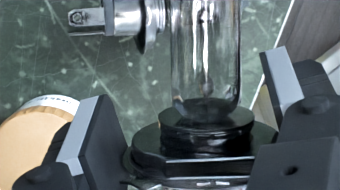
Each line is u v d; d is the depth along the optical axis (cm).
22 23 35.9
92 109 16.4
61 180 13.1
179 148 16.1
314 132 11.8
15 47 36.2
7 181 33.6
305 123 12.2
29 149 33.2
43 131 32.9
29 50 36.2
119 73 36.3
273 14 35.3
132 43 35.9
